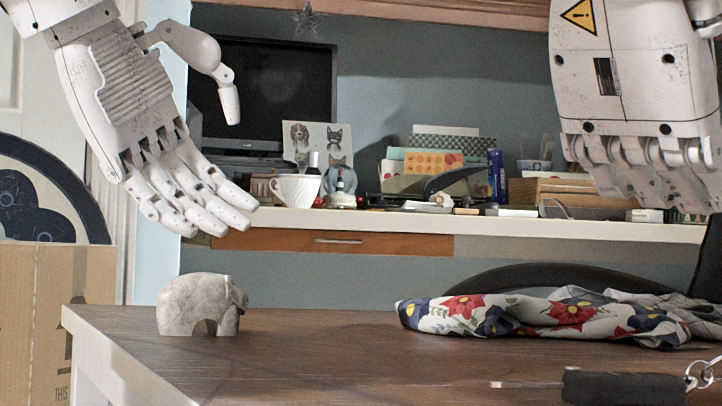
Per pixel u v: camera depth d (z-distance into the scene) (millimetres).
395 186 3410
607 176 716
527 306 1112
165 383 745
